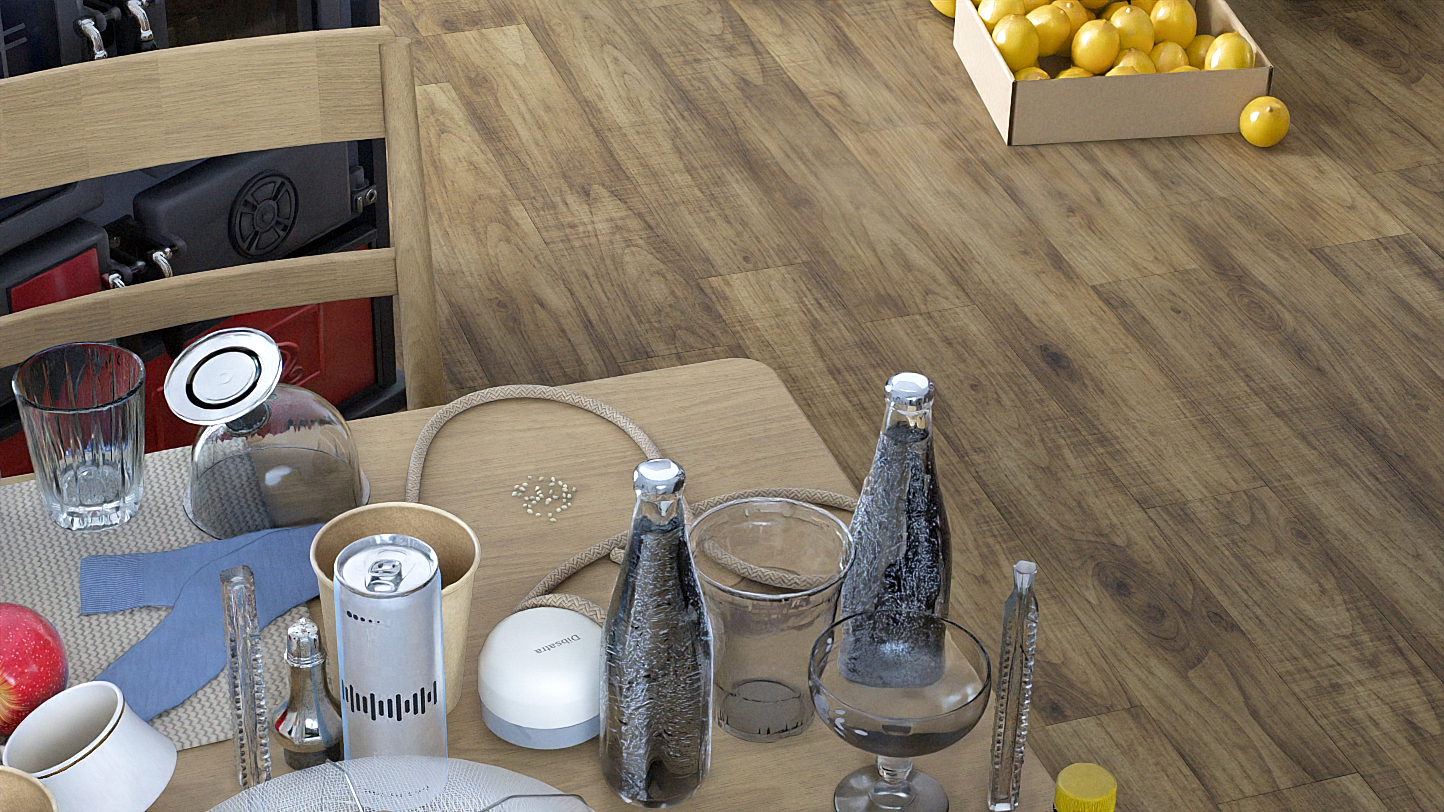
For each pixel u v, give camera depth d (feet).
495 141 12.350
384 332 10.372
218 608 5.673
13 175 7.180
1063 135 12.450
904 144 12.422
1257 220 11.924
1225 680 9.300
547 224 11.743
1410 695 9.258
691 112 12.629
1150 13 13.064
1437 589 9.753
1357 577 9.800
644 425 6.306
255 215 9.458
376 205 10.077
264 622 5.641
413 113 7.443
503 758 5.337
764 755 5.363
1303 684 9.292
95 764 4.982
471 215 11.791
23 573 5.777
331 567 5.403
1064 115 12.396
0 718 5.218
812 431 6.303
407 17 13.380
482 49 13.112
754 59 13.095
